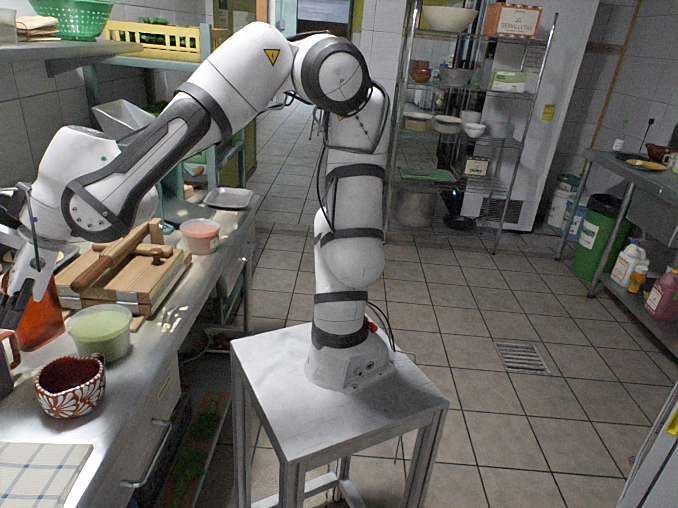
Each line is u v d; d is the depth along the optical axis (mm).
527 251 3795
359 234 806
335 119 780
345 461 1535
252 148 4994
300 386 1005
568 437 1992
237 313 2627
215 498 1598
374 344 1027
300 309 2721
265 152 6014
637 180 2675
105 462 717
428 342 2532
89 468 695
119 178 631
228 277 1452
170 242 1414
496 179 3895
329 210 838
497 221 4173
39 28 1240
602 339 2707
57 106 1602
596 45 3983
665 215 2502
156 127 633
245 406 1197
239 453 1264
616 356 2564
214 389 1769
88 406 773
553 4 3302
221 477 1674
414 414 960
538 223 4435
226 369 1877
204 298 1188
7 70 1356
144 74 2235
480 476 1773
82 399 757
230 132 705
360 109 730
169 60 1751
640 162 2872
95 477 689
